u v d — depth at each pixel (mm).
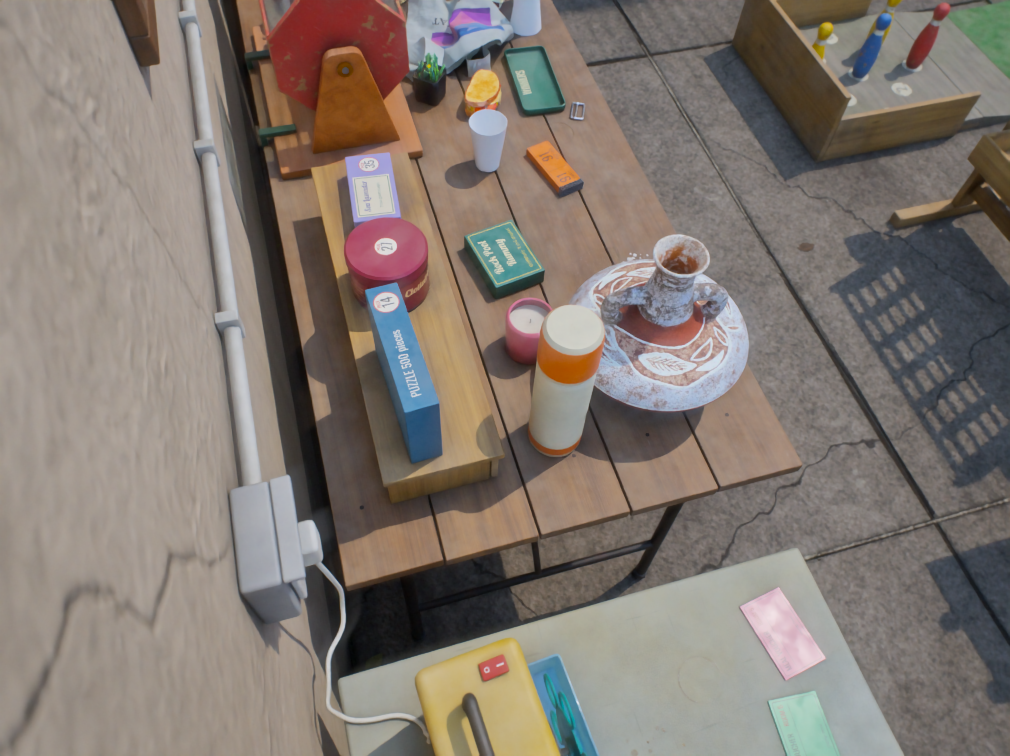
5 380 351
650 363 1124
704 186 2571
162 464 576
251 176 2036
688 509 1952
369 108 1454
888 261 2418
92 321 491
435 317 1202
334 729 1200
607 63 2911
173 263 782
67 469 398
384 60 1419
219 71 1800
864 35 2964
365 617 1783
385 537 1113
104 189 588
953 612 1836
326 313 1323
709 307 1150
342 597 1033
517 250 1372
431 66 1571
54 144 495
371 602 1802
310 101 1445
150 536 509
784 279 2373
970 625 1820
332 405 1227
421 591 1820
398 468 1062
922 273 2396
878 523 1949
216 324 940
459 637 1766
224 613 663
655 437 1215
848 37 2954
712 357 1137
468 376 1146
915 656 1777
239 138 1933
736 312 1195
